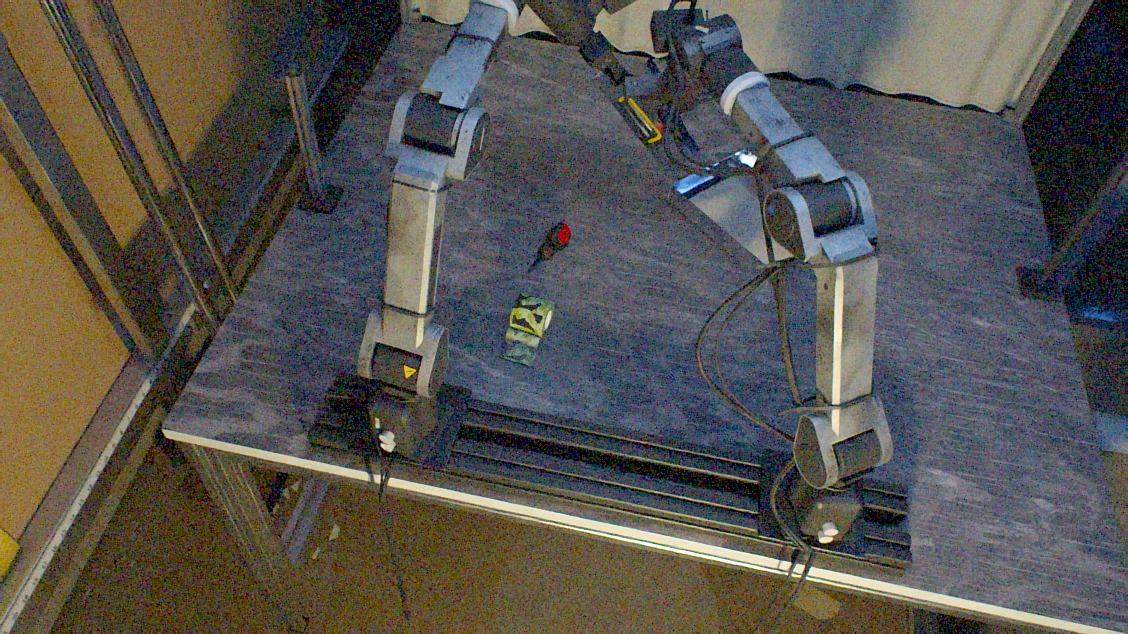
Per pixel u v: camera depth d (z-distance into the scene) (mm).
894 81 1711
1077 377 1290
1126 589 1076
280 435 1153
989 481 1166
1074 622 1045
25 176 1206
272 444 1143
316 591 1810
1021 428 1225
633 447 1123
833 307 882
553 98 1663
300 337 1260
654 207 1480
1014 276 1420
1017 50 1612
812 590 1869
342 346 1253
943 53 1658
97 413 1415
